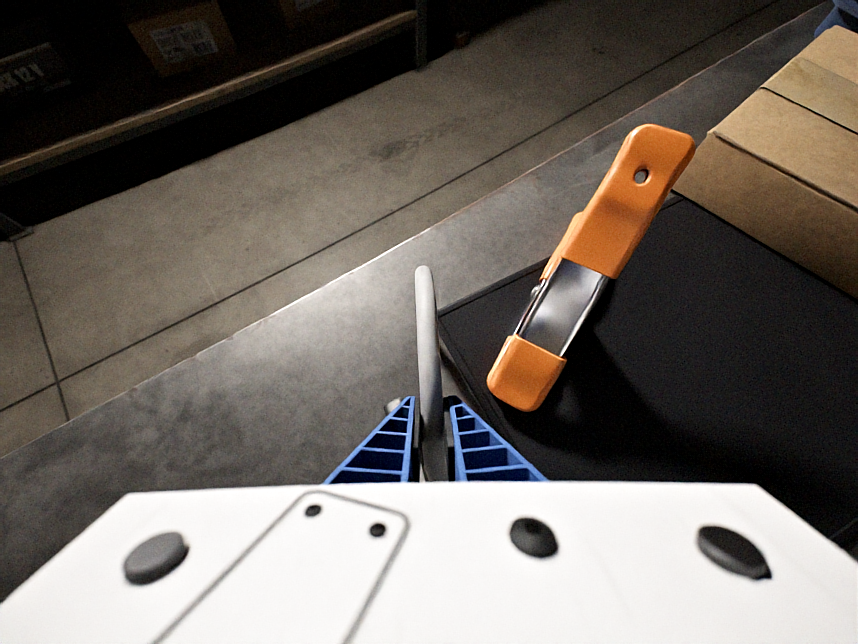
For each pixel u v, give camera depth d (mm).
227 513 53
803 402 236
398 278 277
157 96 1308
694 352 250
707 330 256
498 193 310
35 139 1222
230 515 53
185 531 50
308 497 55
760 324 257
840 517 211
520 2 1909
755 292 267
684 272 275
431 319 130
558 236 291
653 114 344
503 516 51
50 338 1183
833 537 207
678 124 338
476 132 1553
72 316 1213
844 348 250
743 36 1767
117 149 1512
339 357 251
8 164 1179
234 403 239
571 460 222
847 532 208
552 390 239
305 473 221
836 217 243
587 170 319
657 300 266
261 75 1366
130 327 1197
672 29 1799
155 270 1283
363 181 1449
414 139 1540
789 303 264
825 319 259
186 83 1336
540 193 309
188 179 1451
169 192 1424
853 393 238
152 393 242
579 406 235
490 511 51
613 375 243
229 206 1398
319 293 272
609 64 1709
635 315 261
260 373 247
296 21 1452
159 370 1138
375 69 1718
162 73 1335
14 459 227
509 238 291
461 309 264
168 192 1424
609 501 53
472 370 245
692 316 260
